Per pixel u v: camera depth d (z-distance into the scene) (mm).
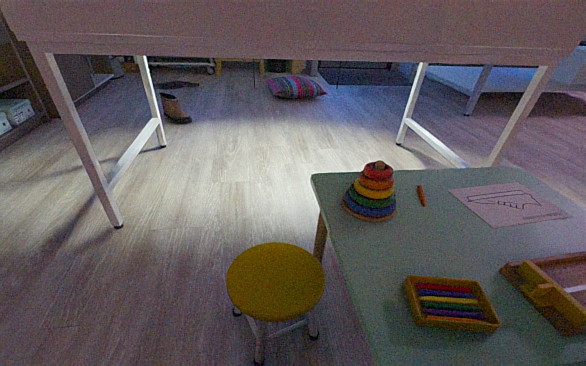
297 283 694
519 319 445
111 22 721
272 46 801
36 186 1383
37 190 1357
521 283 488
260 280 697
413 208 667
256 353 742
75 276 971
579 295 473
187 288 952
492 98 3015
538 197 727
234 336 828
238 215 1272
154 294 928
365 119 2335
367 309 447
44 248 1066
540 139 2149
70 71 2090
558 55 907
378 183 583
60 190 1365
